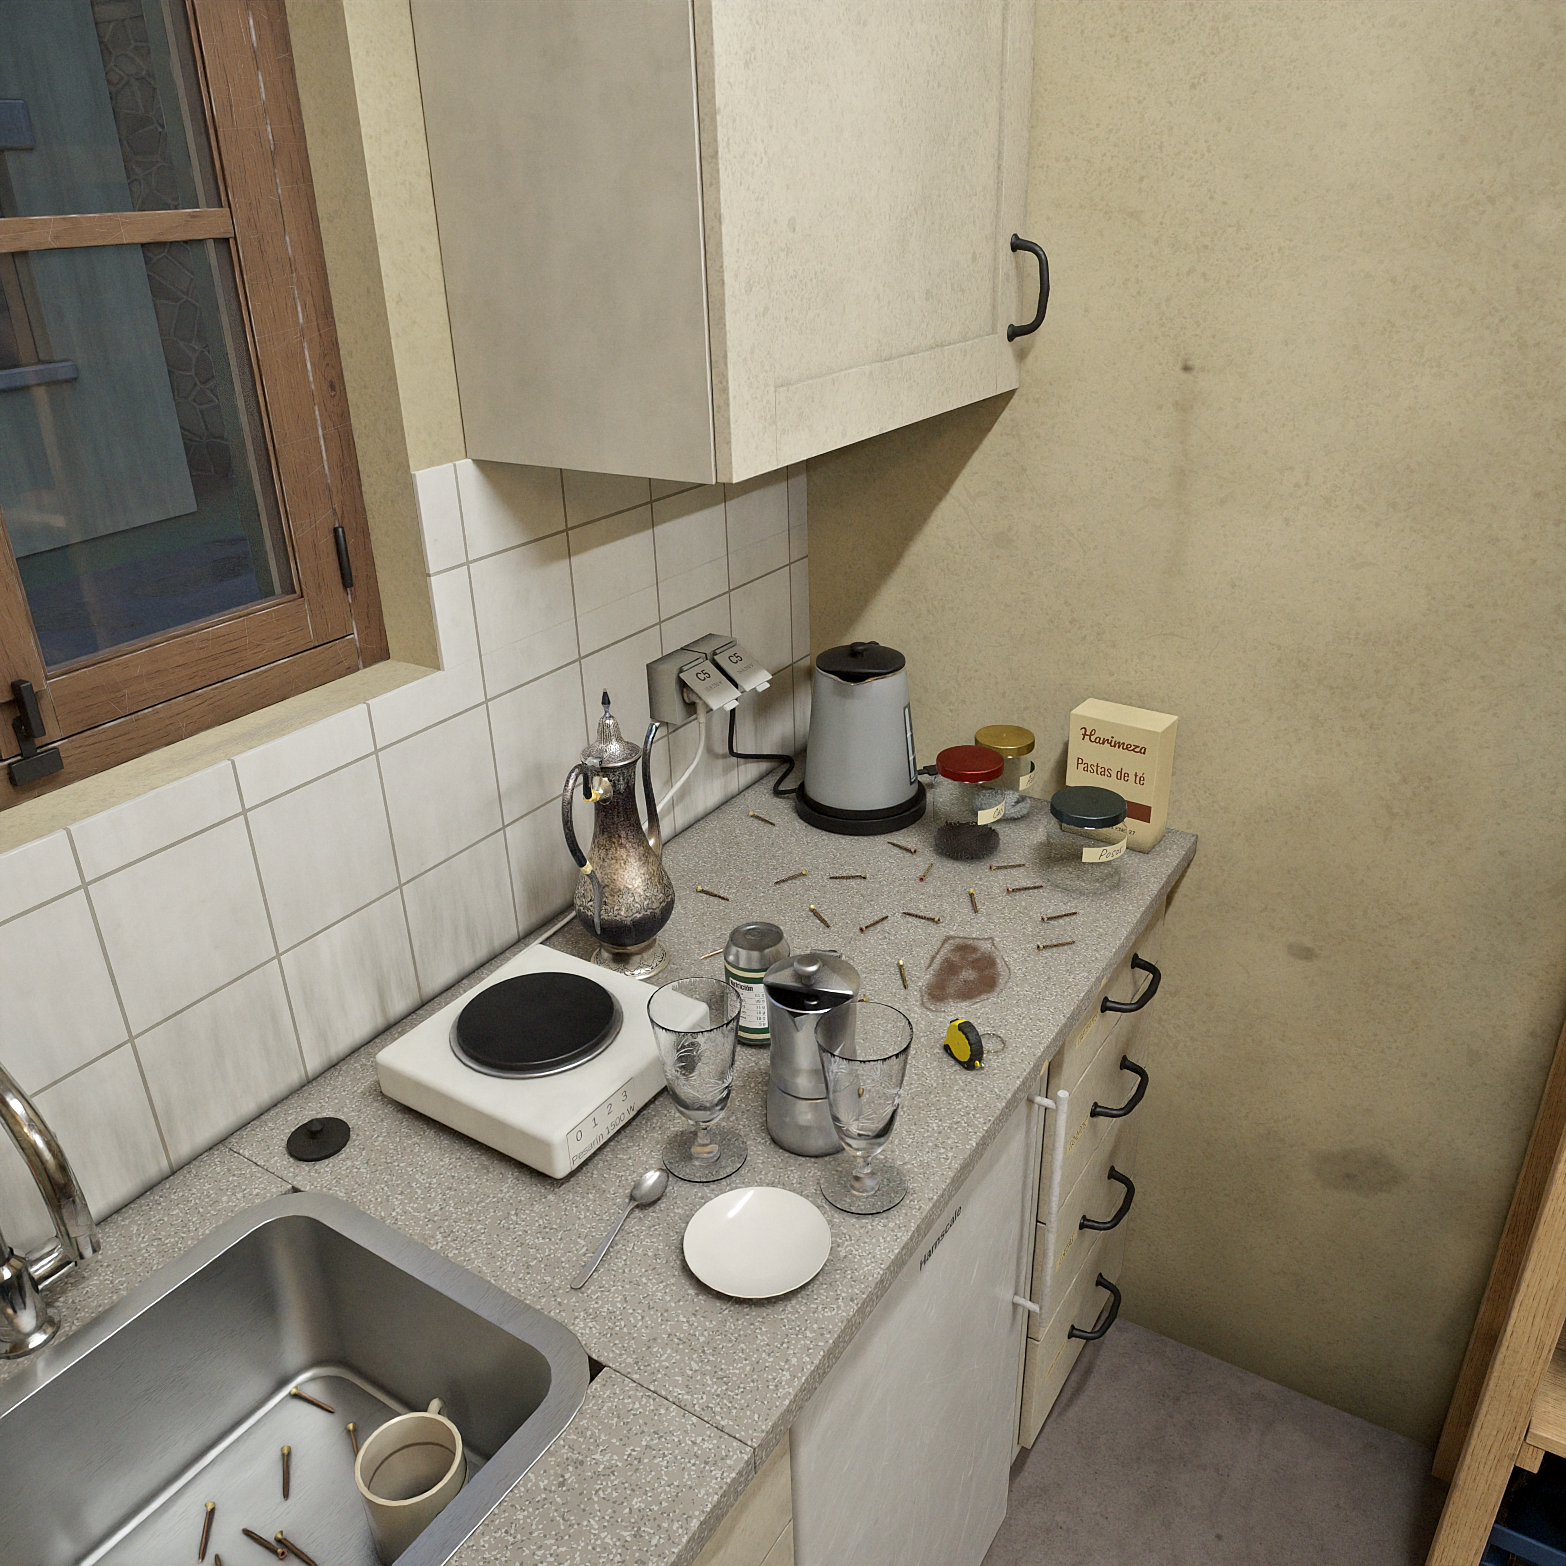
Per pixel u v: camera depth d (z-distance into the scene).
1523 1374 1.243
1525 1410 1.256
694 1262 0.999
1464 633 1.387
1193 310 1.416
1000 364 1.496
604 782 1.299
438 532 1.229
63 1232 0.783
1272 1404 1.889
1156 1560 1.677
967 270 1.391
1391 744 1.475
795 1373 0.915
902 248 1.261
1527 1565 1.489
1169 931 1.730
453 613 1.268
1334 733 1.507
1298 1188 1.770
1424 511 1.363
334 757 1.180
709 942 1.450
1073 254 1.464
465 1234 1.049
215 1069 1.137
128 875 1.025
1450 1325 1.718
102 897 1.010
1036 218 1.472
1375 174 1.271
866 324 1.233
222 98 1.031
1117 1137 1.744
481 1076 1.141
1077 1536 1.712
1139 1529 1.718
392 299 1.134
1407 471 1.358
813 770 1.692
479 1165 1.125
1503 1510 1.549
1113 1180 1.782
